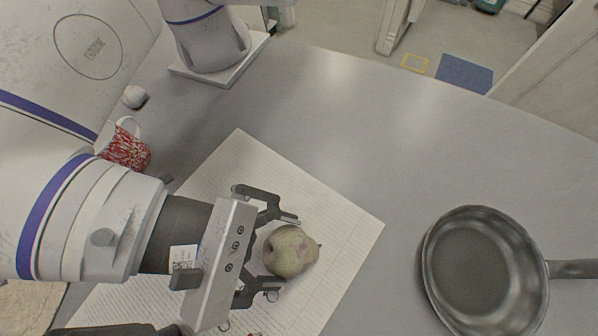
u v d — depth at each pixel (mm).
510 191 316
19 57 75
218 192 339
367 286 274
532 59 600
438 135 364
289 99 413
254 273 287
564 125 717
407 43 1656
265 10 1554
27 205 79
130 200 119
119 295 279
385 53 1575
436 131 368
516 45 1639
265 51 481
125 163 321
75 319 264
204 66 416
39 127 88
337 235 303
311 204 324
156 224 132
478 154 346
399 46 1641
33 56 79
